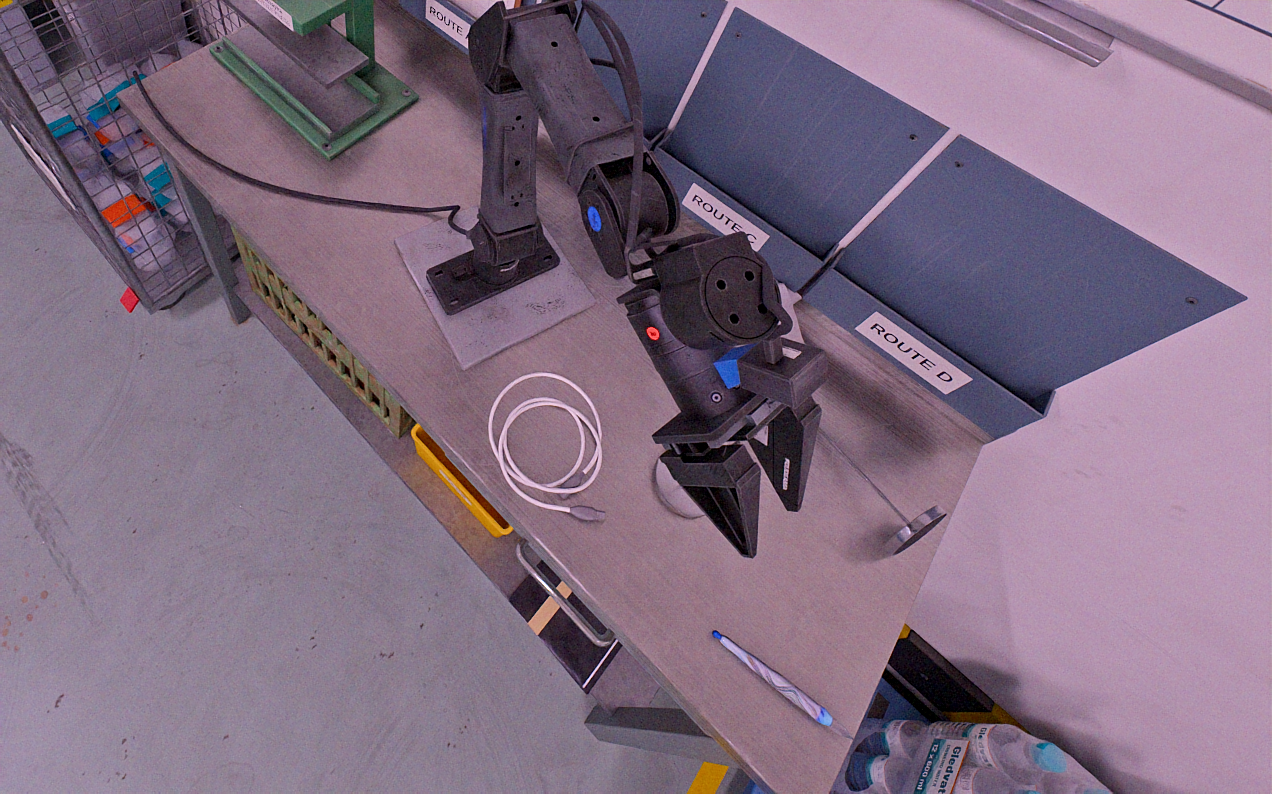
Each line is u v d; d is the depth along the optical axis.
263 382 1.744
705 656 0.732
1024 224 0.714
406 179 1.093
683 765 1.339
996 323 0.796
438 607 1.473
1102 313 0.706
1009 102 0.667
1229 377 0.658
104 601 1.442
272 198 1.054
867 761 1.166
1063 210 0.680
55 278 1.882
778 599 0.769
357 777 1.299
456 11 1.137
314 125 1.118
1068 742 1.103
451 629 1.451
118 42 2.033
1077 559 0.899
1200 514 0.750
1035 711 1.120
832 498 0.839
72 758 1.290
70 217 2.002
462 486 1.330
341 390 1.559
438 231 1.023
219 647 1.407
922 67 0.707
